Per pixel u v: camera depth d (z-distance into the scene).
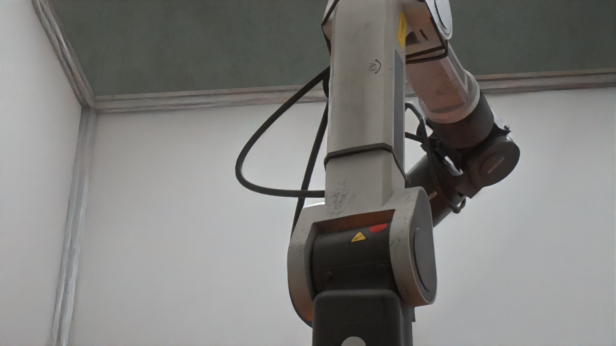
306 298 0.976
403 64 1.109
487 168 1.360
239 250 1.928
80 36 2.852
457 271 1.841
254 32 2.781
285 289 1.878
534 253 1.834
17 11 1.840
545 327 1.770
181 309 1.892
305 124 2.029
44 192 1.901
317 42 2.740
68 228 1.984
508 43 2.660
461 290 1.824
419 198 0.996
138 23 2.846
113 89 2.757
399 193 1.002
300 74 2.701
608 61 2.598
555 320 1.773
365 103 1.061
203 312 1.883
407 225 0.959
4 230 1.733
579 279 1.799
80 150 2.061
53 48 1.987
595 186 1.873
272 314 1.860
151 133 2.076
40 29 1.933
